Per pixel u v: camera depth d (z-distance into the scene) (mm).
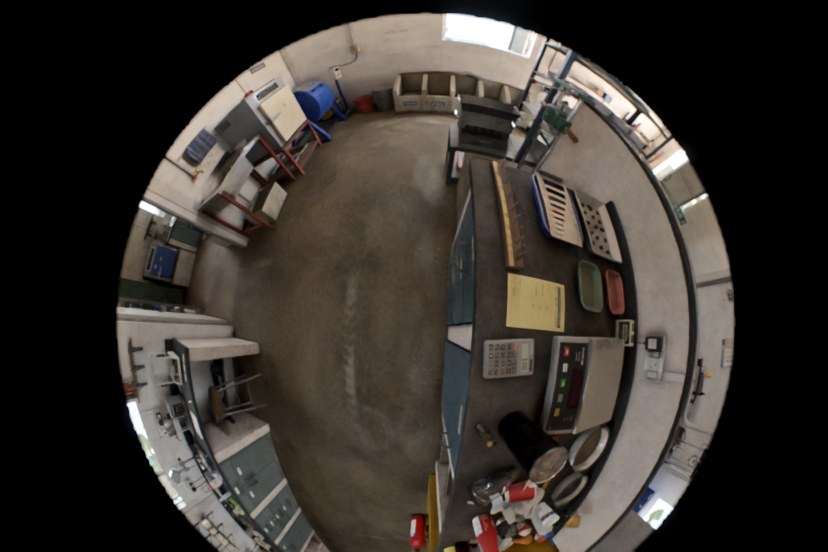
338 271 1317
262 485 822
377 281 1312
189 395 426
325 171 1365
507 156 894
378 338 1297
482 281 443
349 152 1375
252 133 465
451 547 395
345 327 1301
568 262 445
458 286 800
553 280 443
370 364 1290
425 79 862
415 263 1316
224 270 1333
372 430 1270
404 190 1344
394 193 1343
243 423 1049
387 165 1359
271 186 1094
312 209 1344
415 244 1322
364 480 1247
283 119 586
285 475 1237
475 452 426
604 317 439
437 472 1083
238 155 506
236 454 698
